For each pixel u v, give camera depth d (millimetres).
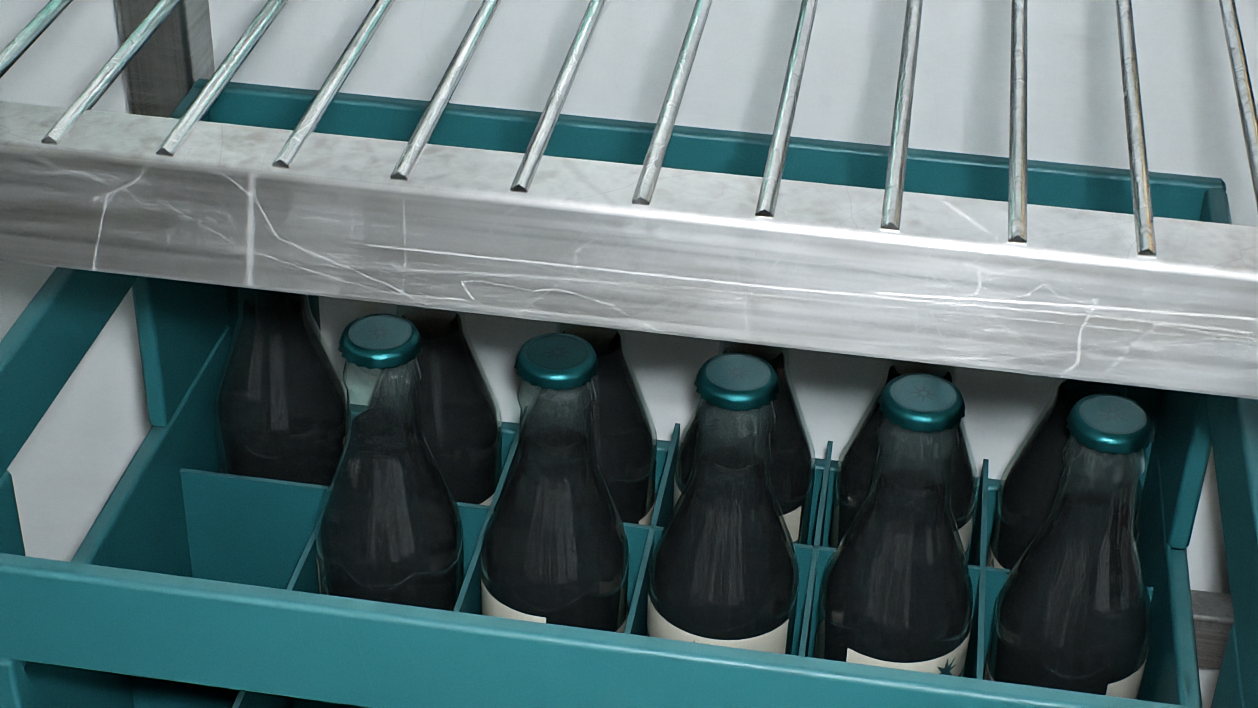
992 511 864
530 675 558
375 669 567
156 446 802
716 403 710
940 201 420
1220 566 951
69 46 900
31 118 441
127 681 796
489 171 426
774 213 414
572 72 462
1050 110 840
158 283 781
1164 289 404
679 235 416
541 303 431
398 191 422
